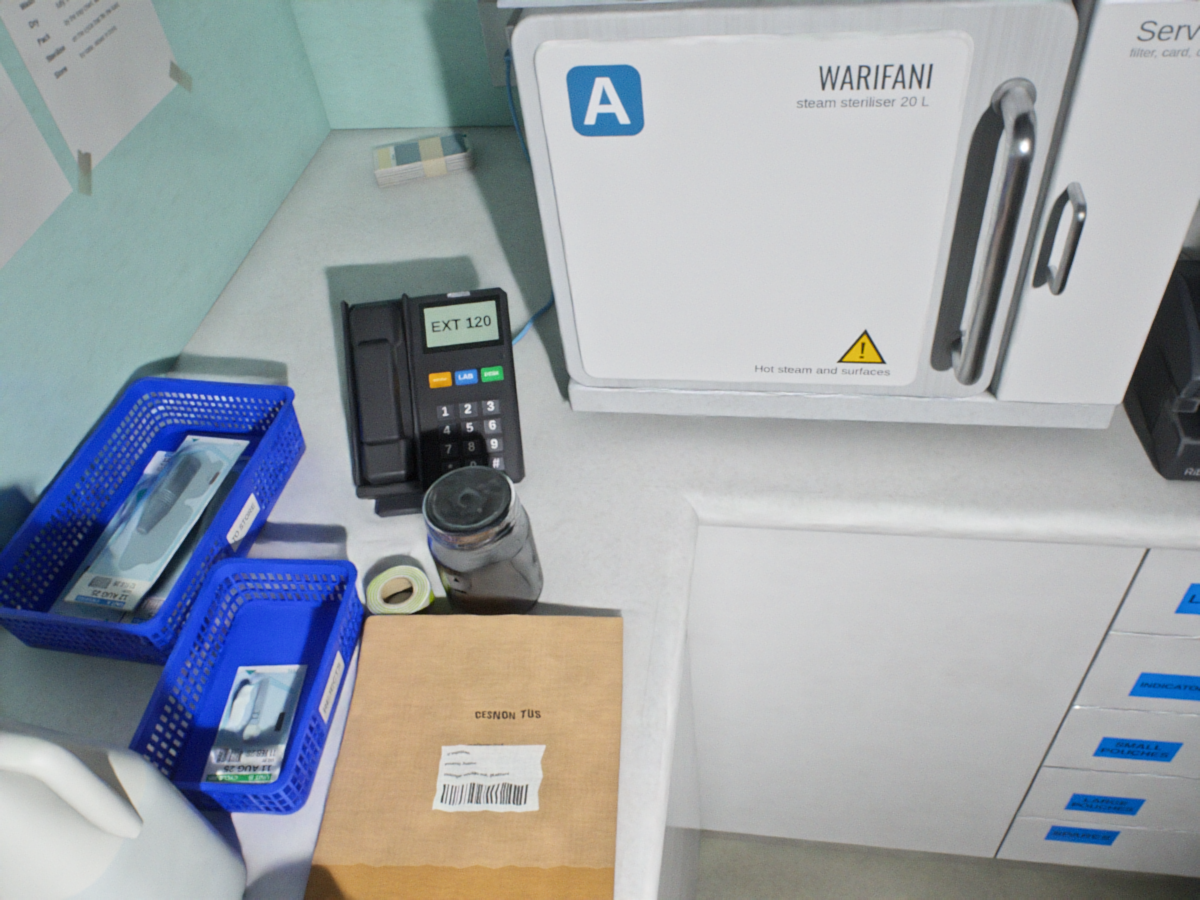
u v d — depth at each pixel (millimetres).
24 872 501
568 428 943
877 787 1248
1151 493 823
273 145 1255
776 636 1026
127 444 986
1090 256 711
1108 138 645
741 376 842
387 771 709
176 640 773
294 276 1164
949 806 1260
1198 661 955
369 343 870
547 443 931
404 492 870
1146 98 622
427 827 677
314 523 888
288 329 1093
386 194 1274
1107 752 1105
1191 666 962
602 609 795
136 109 986
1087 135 645
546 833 667
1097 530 812
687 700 1072
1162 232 689
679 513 857
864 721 1130
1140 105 626
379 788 701
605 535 847
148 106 1005
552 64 659
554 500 881
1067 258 677
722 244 746
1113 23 591
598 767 696
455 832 673
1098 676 997
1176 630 923
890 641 1003
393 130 1395
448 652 760
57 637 786
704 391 879
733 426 924
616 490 882
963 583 916
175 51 1046
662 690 740
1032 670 1006
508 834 669
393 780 704
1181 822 1205
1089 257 712
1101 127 640
